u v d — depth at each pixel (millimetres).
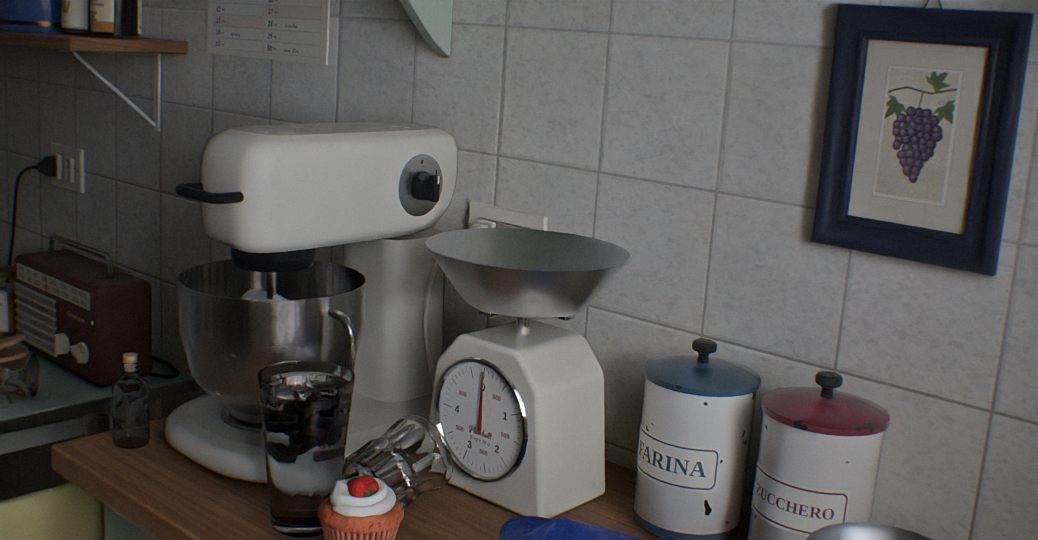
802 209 1032
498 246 1170
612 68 1159
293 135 1087
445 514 1055
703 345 1028
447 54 1307
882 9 942
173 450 1160
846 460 916
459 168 1324
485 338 1075
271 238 1077
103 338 1653
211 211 1097
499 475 1067
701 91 1090
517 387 1042
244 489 1077
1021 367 913
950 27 910
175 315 1796
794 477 930
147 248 1832
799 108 1022
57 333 1734
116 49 1588
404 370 1255
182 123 1718
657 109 1127
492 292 1019
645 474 1040
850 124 978
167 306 1810
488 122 1285
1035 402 908
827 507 924
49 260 1788
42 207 2081
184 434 1129
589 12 1170
